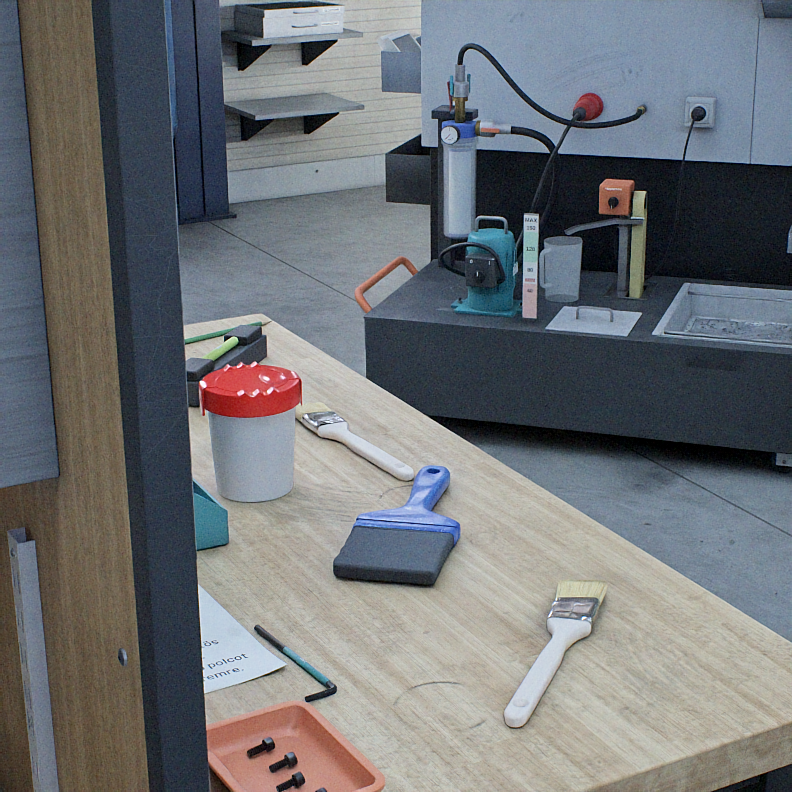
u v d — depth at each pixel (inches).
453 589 56.09
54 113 36.22
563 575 57.05
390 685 49.86
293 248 244.70
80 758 44.82
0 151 38.13
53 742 47.51
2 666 52.57
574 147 178.17
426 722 47.78
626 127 175.55
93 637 41.19
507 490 64.40
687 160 175.34
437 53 179.75
